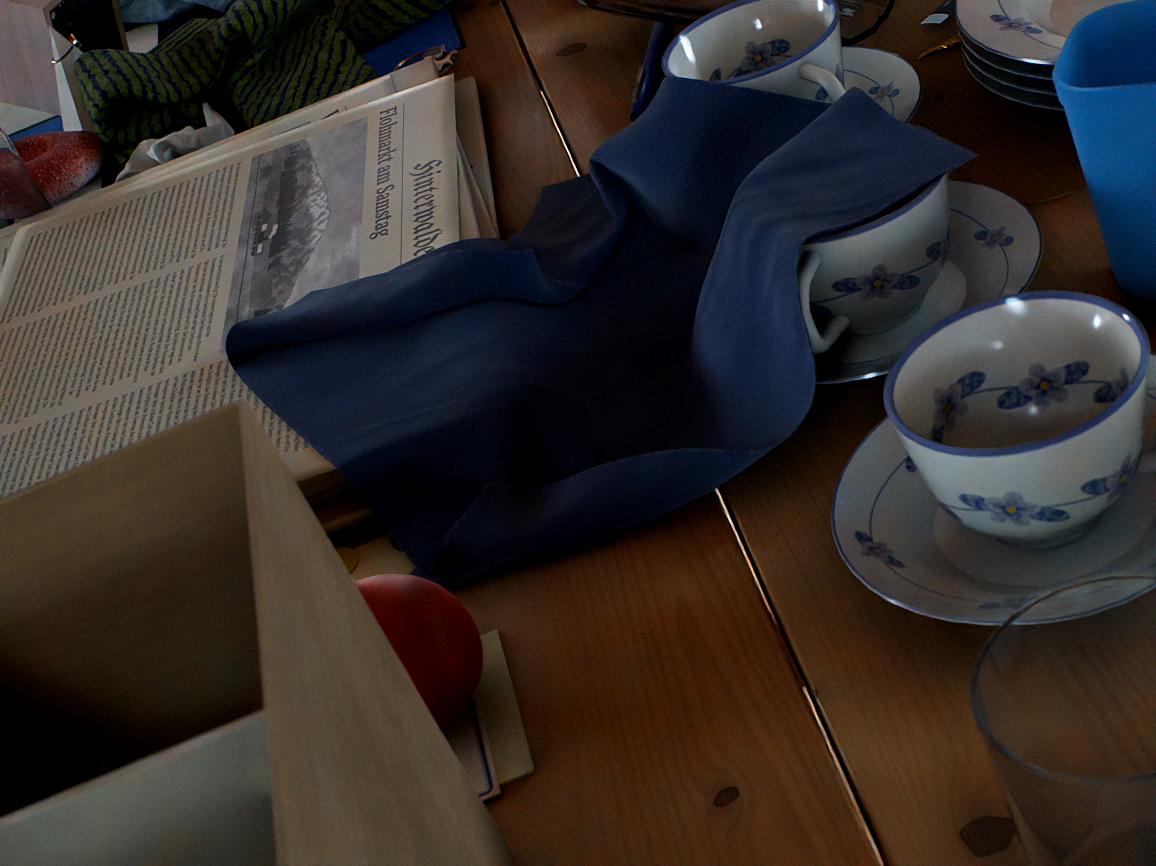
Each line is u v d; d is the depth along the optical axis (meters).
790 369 0.663
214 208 0.938
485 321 0.758
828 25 0.813
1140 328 0.552
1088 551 0.576
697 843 0.541
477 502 0.687
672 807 0.555
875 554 0.590
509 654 0.636
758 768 0.556
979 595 0.566
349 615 0.455
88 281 0.919
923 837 0.516
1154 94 0.594
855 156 0.686
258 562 0.385
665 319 0.769
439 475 0.702
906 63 0.836
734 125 0.780
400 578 0.594
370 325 0.775
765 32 0.840
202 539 0.461
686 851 0.540
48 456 0.791
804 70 0.773
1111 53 0.651
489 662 0.634
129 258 0.924
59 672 0.476
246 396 0.776
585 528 0.661
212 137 1.048
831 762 0.549
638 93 0.925
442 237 0.831
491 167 0.939
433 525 0.699
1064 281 0.700
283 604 0.386
